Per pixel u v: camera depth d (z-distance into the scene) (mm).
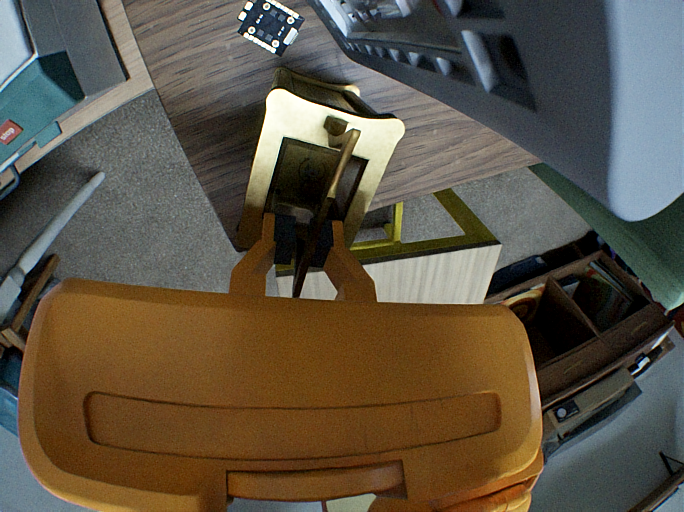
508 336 128
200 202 1020
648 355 1052
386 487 75
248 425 84
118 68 249
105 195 911
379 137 139
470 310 131
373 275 499
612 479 932
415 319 120
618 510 812
